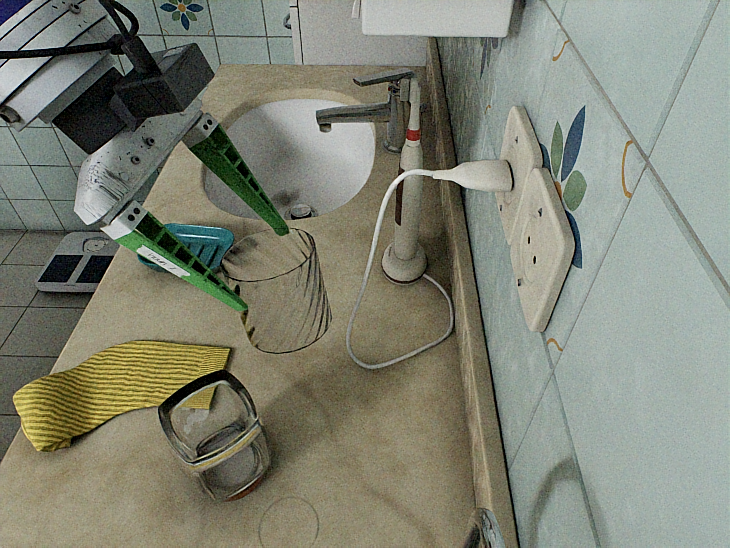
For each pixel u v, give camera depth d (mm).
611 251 240
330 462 483
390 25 397
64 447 484
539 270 315
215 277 397
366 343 581
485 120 541
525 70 391
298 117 1067
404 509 453
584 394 268
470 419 488
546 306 314
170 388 533
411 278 638
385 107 820
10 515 448
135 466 480
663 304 195
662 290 196
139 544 432
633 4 224
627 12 229
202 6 1420
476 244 574
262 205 451
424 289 640
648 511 203
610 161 243
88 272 1782
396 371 554
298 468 479
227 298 408
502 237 453
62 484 468
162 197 771
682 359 182
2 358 1592
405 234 612
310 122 1074
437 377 549
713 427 165
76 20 303
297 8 1093
